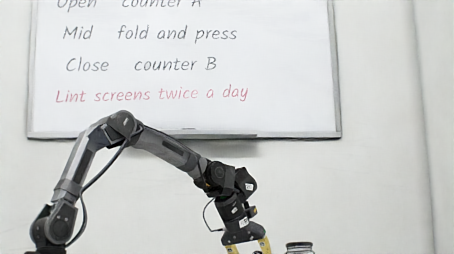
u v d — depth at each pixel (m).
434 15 2.402
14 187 2.302
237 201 1.949
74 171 1.693
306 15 2.525
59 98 2.369
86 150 1.722
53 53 2.400
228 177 1.937
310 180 2.411
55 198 1.671
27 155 2.329
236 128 2.410
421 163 2.465
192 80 2.430
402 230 2.407
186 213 2.344
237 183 1.968
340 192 2.413
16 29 2.417
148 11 2.467
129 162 2.360
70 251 2.278
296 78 2.471
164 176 2.362
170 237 2.321
